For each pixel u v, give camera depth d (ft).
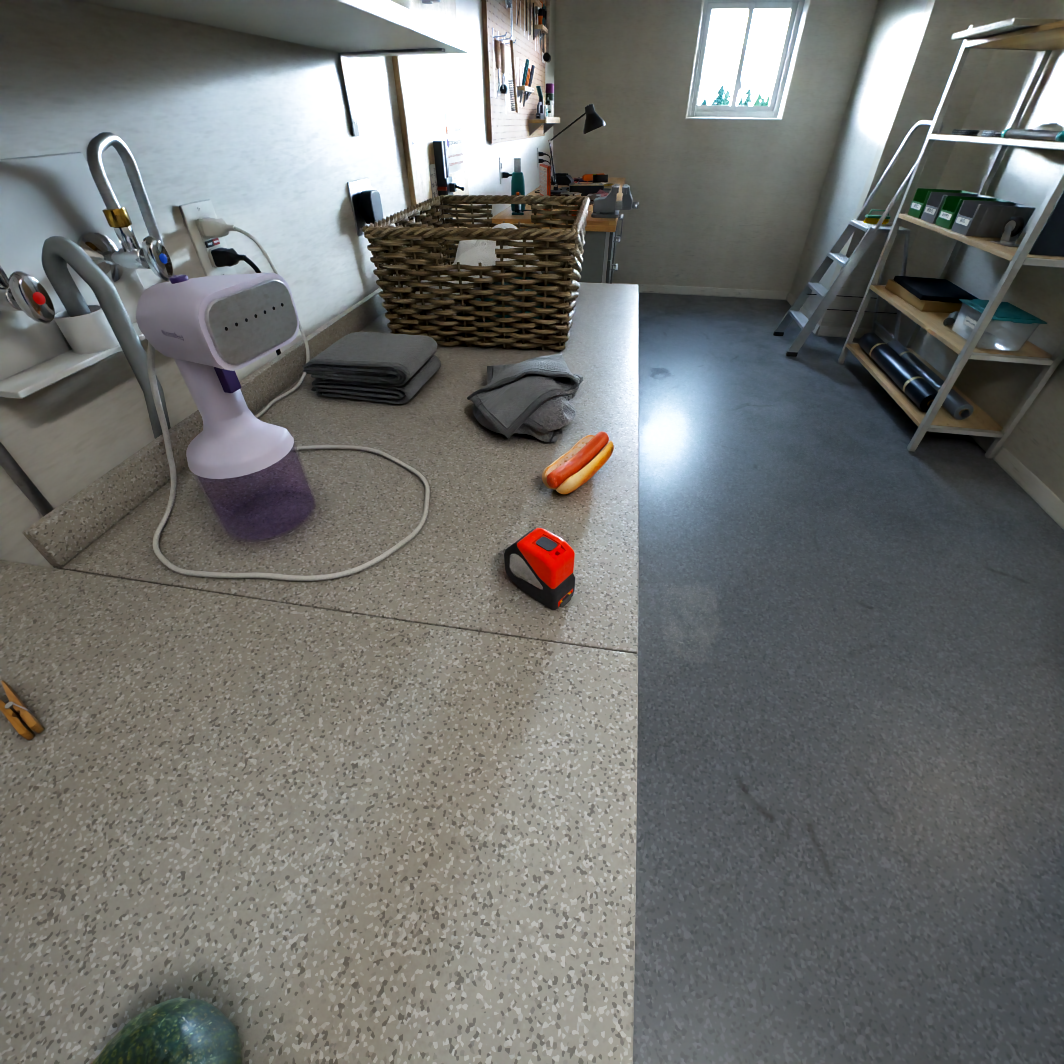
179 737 1.208
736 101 11.901
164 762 1.160
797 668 4.697
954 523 6.348
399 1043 0.796
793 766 3.982
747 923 3.189
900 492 6.882
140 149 2.088
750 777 3.921
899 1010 2.833
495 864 1.000
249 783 1.124
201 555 1.721
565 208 3.913
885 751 4.060
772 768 3.972
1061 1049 2.663
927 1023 2.783
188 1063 0.674
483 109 6.738
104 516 1.809
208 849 1.018
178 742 1.199
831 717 4.305
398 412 2.544
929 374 8.361
